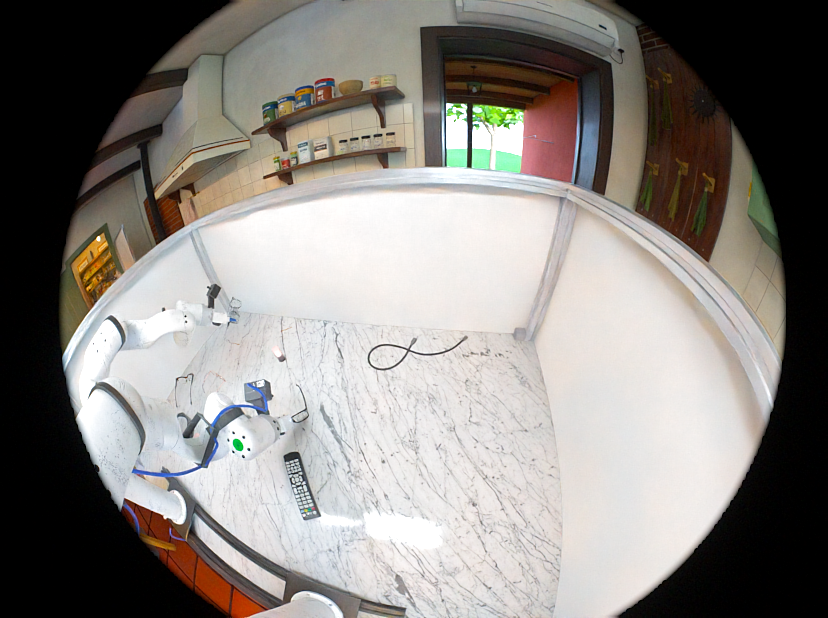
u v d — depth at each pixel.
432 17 0.421
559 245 0.533
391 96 0.753
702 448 0.069
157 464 0.252
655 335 0.215
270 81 0.658
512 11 0.263
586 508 0.247
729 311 0.066
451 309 0.783
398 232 0.624
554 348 0.601
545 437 0.497
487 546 0.290
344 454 0.489
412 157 1.023
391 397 0.634
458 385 0.660
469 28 0.451
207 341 0.796
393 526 0.345
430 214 0.578
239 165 1.053
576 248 0.484
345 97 0.681
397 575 0.239
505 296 0.717
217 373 0.656
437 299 0.763
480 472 0.448
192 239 0.648
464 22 0.422
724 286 0.071
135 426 0.062
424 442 0.523
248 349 0.771
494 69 1.625
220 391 0.593
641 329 0.251
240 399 0.583
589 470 0.297
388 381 0.678
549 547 0.251
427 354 0.752
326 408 0.597
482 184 0.471
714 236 0.311
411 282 0.732
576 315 0.487
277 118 0.790
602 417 0.317
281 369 0.703
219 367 0.681
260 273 0.786
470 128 3.547
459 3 0.273
